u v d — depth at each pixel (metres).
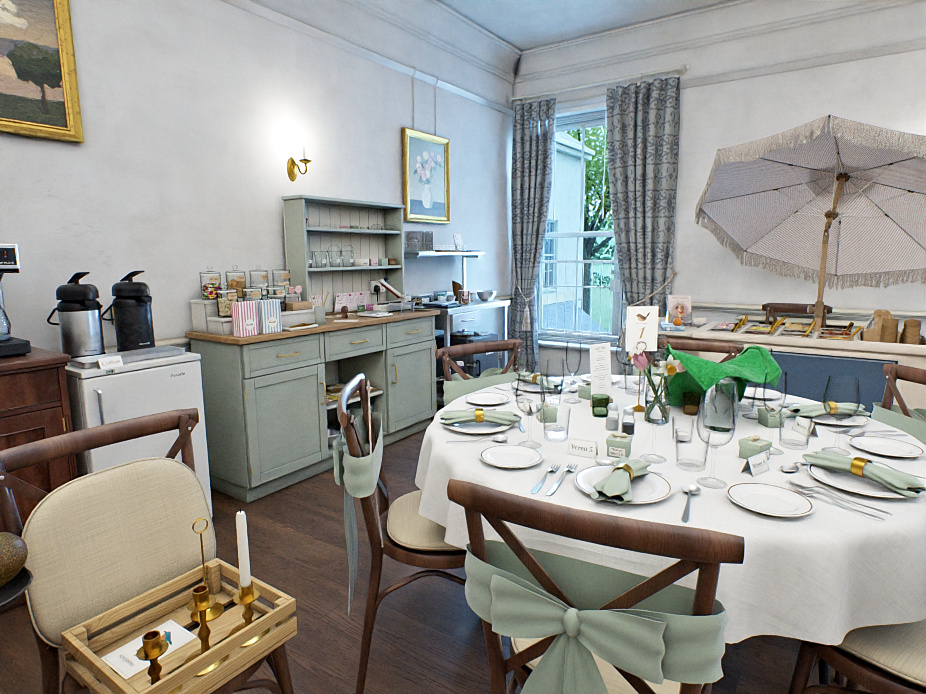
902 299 4.090
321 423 3.228
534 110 5.367
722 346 2.467
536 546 1.212
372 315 3.618
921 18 3.832
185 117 2.940
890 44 3.942
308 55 3.549
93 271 2.643
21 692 1.662
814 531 1.052
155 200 2.849
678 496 1.208
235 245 3.240
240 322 2.778
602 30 4.852
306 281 3.409
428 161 4.585
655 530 0.815
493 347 2.536
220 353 2.863
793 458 1.424
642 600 0.896
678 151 4.724
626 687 1.031
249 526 2.671
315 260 3.669
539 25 4.736
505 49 5.172
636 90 4.888
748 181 3.552
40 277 2.471
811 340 3.104
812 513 1.124
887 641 1.143
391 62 4.135
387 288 3.936
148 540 1.298
